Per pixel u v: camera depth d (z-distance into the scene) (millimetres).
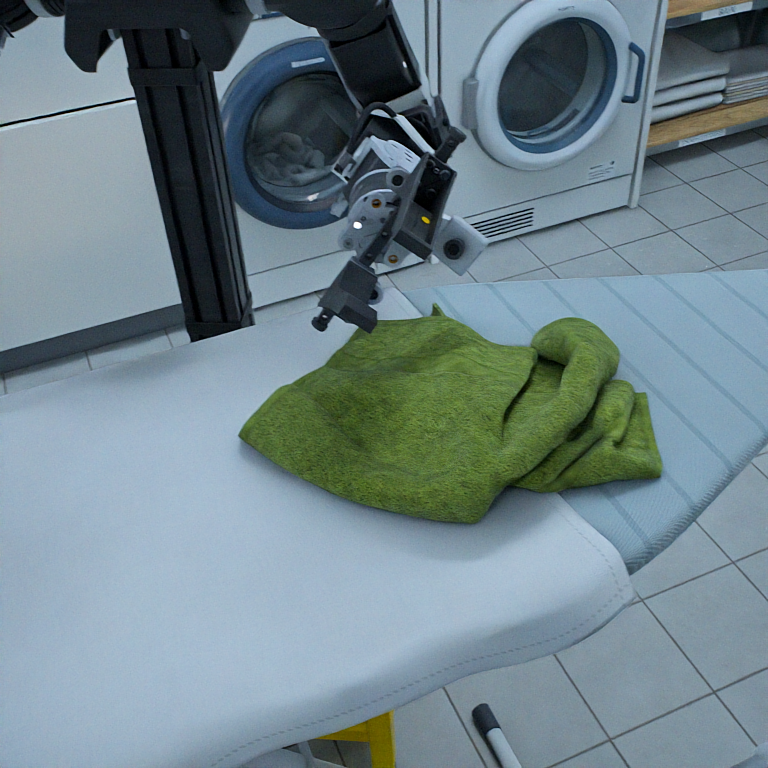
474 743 1468
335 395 760
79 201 1993
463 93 2222
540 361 795
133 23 780
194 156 895
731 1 2559
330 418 717
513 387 720
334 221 2251
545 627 614
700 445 721
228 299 994
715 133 2835
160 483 716
